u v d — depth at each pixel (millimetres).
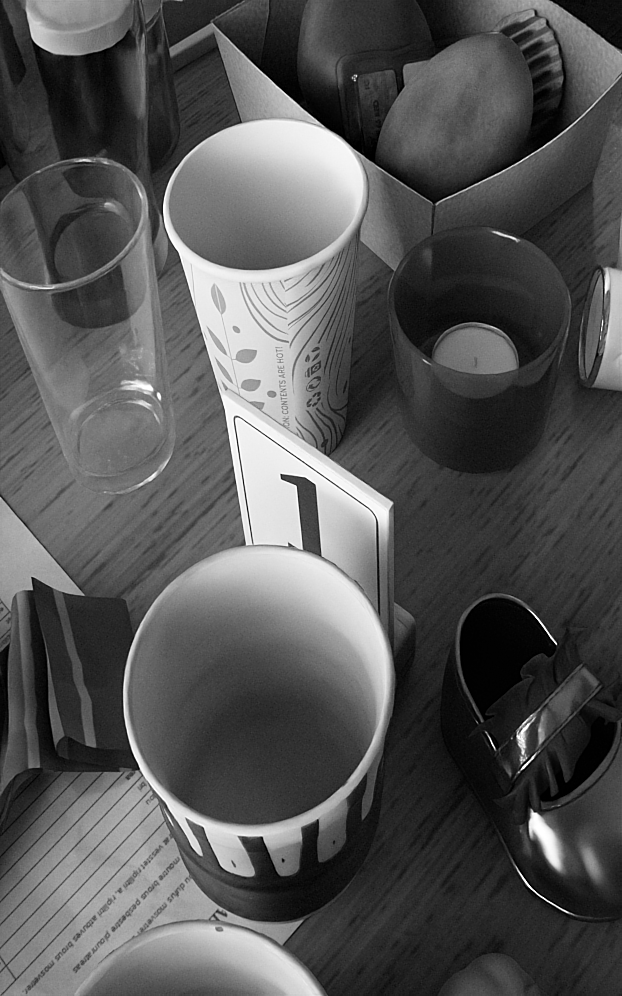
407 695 417
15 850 395
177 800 293
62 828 399
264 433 362
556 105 554
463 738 382
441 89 472
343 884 343
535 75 559
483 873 377
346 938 369
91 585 456
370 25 530
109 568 460
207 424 497
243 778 389
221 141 431
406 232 500
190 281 413
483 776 376
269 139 436
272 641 361
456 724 384
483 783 378
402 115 480
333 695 369
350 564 374
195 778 380
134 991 284
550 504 457
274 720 390
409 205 482
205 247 448
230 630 353
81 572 460
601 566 439
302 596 342
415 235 495
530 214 532
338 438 481
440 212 474
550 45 549
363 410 493
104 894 384
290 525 388
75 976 368
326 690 370
